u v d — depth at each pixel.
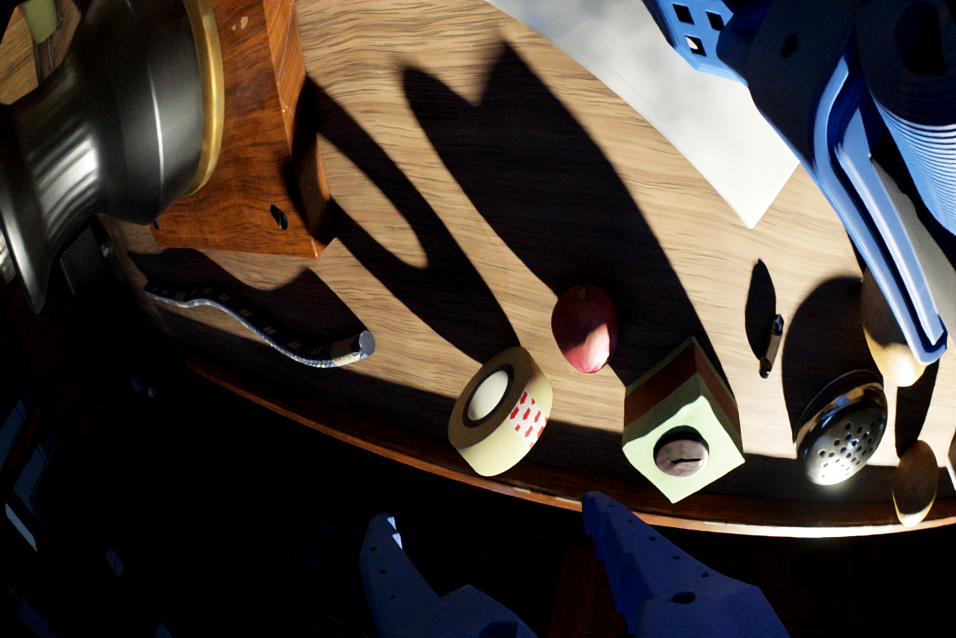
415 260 0.208
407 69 0.153
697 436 0.162
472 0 0.130
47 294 0.366
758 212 0.125
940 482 0.138
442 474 0.280
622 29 0.112
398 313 0.233
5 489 0.235
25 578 0.608
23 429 0.303
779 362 0.164
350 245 0.217
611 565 0.097
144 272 0.347
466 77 0.148
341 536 1.973
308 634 1.253
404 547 1.786
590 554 1.680
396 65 0.153
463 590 0.065
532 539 2.130
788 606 1.260
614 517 0.101
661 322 0.179
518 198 0.171
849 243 0.118
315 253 0.198
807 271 0.135
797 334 0.152
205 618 2.022
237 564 2.012
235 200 0.197
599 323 0.162
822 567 1.300
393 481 1.917
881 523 0.168
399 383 0.269
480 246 0.191
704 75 0.109
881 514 0.172
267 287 0.265
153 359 0.644
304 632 1.380
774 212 0.130
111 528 2.114
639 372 0.199
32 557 0.815
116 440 1.925
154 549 2.049
